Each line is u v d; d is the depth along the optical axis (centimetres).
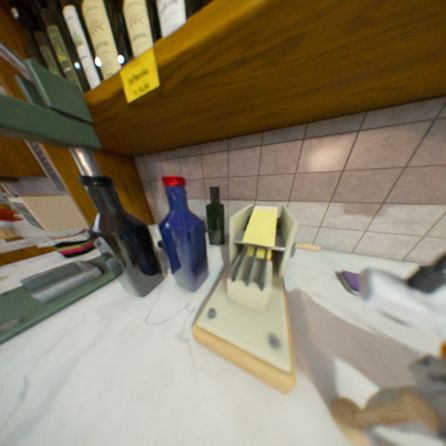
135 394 10.9
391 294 6.3
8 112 14.6
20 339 15.0
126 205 52.2
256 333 11.9
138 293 20.1
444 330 5.2
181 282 21.8
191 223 17.2
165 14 14.2
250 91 18.1
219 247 38.8
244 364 11.3
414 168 23.6
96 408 10.2
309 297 20.5
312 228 35.7
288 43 12.2
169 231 16.6
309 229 36.1
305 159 29.6
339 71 15.2
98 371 12.3
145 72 15.0
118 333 15.6
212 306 14.8
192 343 14.5
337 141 26.2
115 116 23.9
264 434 9.1
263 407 10.2
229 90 17.9
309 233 36.6
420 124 21.3
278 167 32.5
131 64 15.2
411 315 5.8
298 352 13.6
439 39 12.0
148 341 14.7
